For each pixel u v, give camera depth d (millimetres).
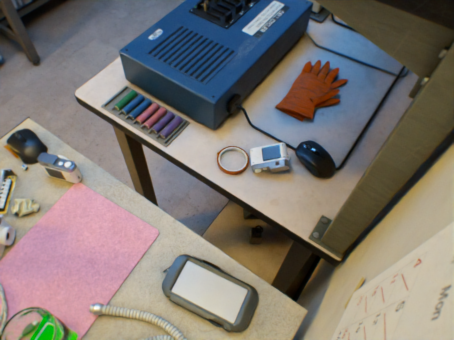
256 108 909
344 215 605
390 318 262
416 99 382
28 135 818
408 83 967
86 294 655
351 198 562
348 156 828
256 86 950
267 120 888
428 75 368
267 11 957
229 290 651
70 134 1980
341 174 808
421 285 241
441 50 351
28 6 2308
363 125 886
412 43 363
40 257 690
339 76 977
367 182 515
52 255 693
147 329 629
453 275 204
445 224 271
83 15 2548
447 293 198
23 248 699
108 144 1949
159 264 691
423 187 418
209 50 869
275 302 657
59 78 2209
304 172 809
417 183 466
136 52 861
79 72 2240
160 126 846
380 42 382
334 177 803
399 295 271
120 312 627
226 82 813
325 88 928
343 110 911
